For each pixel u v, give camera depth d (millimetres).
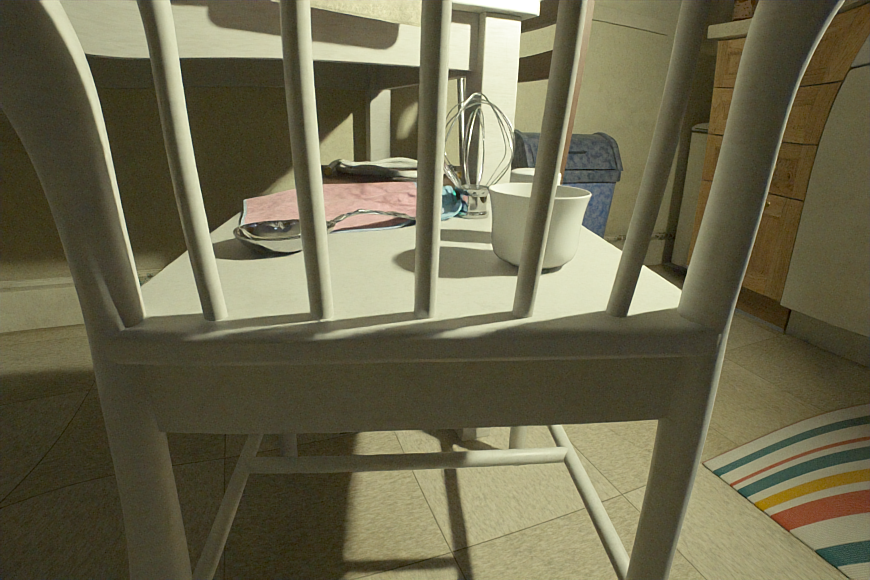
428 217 252
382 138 1346
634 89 1734
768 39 222
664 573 336
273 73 1208
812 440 867
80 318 1253
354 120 1398
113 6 501
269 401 282
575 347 279
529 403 301
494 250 391
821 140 1151
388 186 629
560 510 717
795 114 1215
